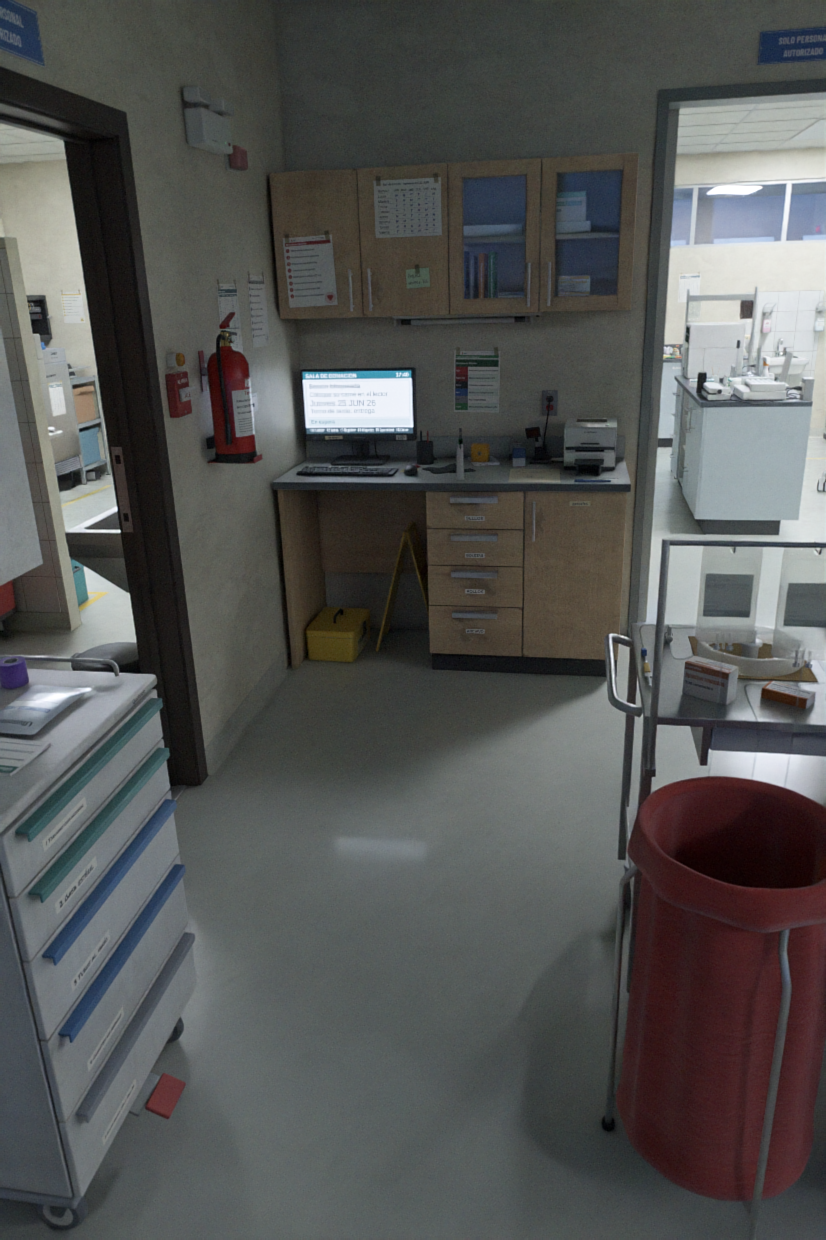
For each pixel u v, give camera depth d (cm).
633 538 435.8
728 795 172.4
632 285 398.1
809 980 148.2
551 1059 209.7
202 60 313.9
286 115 398.4
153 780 188.9
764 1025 152.1
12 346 435.9
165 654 312.9
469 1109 197.7
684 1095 160.1
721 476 612.7
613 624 393.3
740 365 719.4
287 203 380.6
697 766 332.6
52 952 150.4
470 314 408.6
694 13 359.8
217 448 325.7
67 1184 164.7
